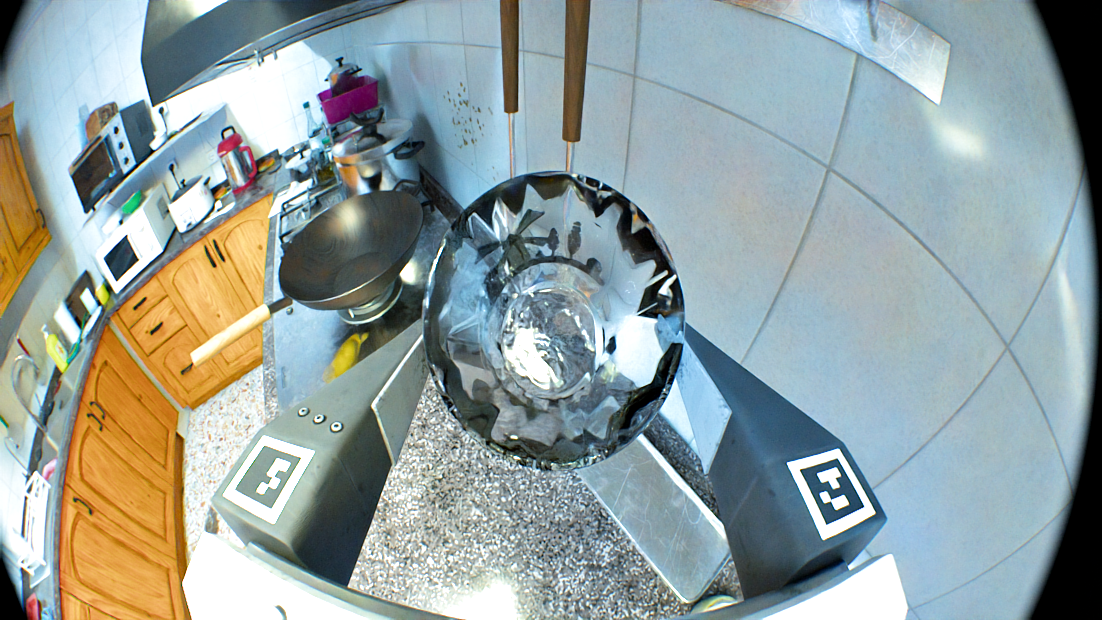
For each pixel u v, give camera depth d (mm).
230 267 1263
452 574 357
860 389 185
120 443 647
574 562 366
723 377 82
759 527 51
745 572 51
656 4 224
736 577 319
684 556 351
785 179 201
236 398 1508
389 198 715
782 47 156
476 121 604
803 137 174
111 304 773
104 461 494
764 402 70
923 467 123
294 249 612
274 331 625
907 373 139
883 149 121
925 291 116
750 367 295
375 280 517
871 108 117
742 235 257
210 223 1086
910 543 127
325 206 977
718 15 185
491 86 508
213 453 1254
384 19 851
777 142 195
